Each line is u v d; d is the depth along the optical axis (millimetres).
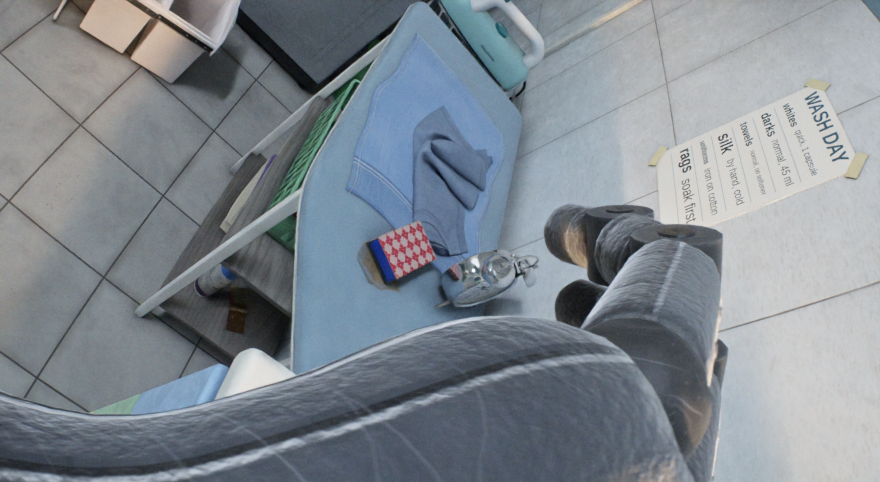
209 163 1637
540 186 1141
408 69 1043
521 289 971
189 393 389
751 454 516
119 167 1411
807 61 803
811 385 513
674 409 51
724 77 936
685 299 67
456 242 968
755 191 729
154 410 425
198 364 1407
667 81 1057
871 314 507
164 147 1536
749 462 512
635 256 87
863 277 537
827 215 620
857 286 537
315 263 733
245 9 1821
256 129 1816
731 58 954
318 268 734
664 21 1217
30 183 1212
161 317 1374
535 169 1198
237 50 1859
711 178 808
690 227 99
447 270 850
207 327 1318
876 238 551
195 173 1589
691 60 1043
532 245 1031
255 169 1586
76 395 1148
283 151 1248
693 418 52
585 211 130
